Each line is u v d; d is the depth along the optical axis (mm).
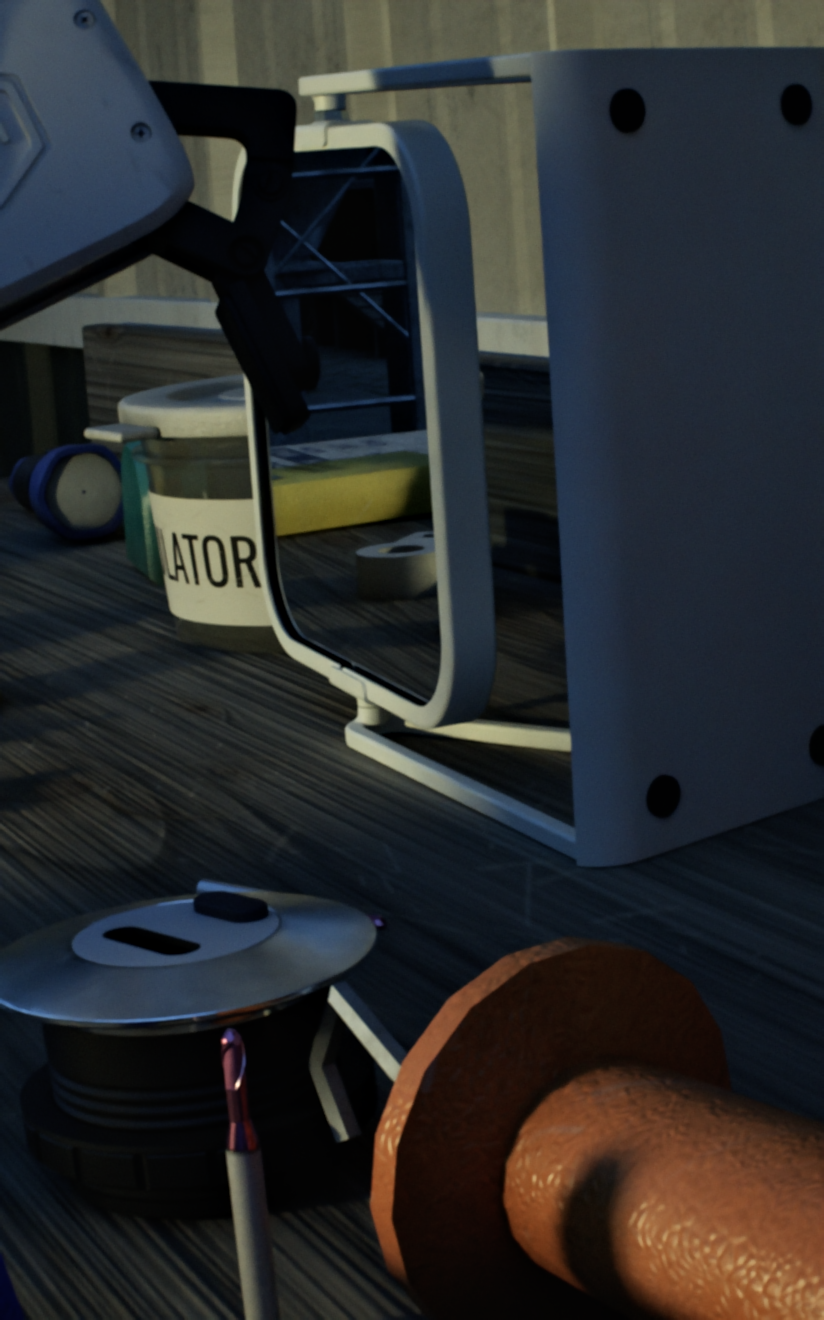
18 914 653
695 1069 394
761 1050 516
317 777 777
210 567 975
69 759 825
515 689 881
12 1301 337
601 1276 349
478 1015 369
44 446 1944
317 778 776
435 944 604
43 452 1945
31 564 1255
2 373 2061
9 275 585
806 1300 310
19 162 587
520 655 939
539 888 644
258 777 783
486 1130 368
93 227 589
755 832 679
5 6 587
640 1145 348
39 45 588
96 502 1306
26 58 587
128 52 595
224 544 967
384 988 575
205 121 615
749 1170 330
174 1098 443
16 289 588
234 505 959
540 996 374
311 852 693
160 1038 440
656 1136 347
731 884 633
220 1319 409
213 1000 434
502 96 1168
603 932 603
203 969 444
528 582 1093
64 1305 418
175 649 1001
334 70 1347
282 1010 449
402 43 1263
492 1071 369
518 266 1184
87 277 636
